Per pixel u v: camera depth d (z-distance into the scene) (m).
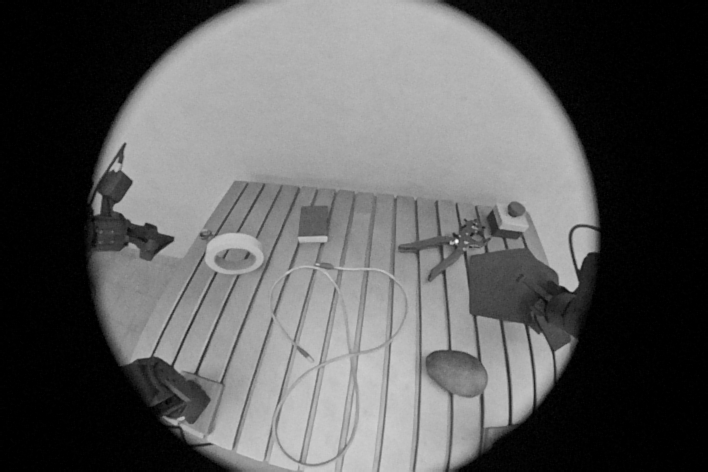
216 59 0.450
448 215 0.578
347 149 0.597
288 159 0.656
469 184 0.613
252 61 0.449
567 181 0.527
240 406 0.338
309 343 0.400
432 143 0.540
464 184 0.617
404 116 0.501
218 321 0.437
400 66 0.419
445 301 0.453
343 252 0.531
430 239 0.505
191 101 0.542
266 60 0.445
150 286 1.309
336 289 0.459
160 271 1.375
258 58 0.443
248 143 0.631
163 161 0.737
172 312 0.440
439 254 0.508
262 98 0.518
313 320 0.426
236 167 0.713
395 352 0.387
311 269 0.492
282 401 0.340
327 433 0.316
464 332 0.402
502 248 0.512
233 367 0.375
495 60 0.367
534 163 0.517
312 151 0.620
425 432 0.311
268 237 0.548
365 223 0.568
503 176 0.569
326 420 0.327
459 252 0.482
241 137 0.618
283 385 0.367
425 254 0.508
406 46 0.387
